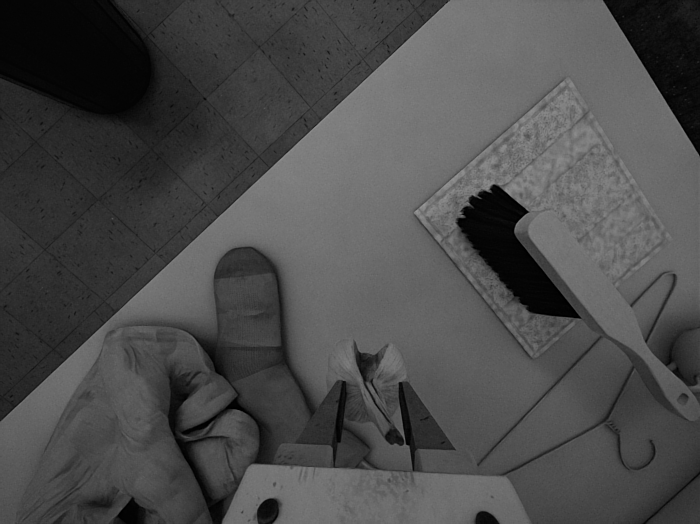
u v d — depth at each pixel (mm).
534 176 302
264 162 1088
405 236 300
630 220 320
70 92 826
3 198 1015
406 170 292
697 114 1107
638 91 307
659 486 374
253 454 276
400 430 327
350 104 279
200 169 1068
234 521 72
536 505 358
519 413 340
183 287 284
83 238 1057
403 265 304
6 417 282
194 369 293
